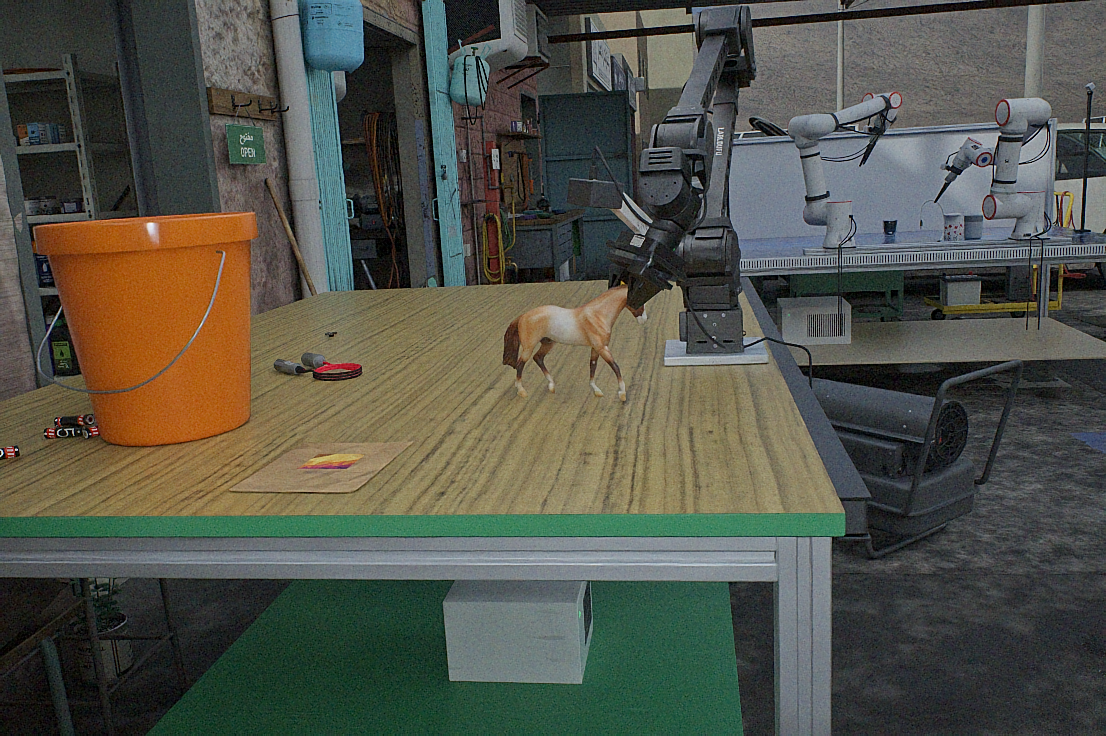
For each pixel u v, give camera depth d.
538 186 10.667
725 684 1.813
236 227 1.159
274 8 3.735
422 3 5.846
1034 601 2.574
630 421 1.151
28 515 0.932
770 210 5.734
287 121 3.820
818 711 0.864
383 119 6.044
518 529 0.858
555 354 1.615
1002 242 4.355
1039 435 4.057
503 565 0.879
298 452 1.094
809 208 4.599
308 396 1.399
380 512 0.881
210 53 3.324
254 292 3.596
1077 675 2.198
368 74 6.988
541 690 1.830
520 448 1.064
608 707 1.758
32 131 3.810
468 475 0.977
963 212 5.558
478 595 1.868
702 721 1.696
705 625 2.051
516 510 0.865
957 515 2.912
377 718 1.767
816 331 5.106
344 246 4.308
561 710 1.757
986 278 9.174
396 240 6.949
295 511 0.898
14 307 2.318
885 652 2.352
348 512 0.886
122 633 2.433
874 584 2.733
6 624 1.638
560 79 15.627
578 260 10.847
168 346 1.131
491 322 2.023
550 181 10.692
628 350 1.612
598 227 10.750
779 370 1.386
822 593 0.840
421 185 6.076
